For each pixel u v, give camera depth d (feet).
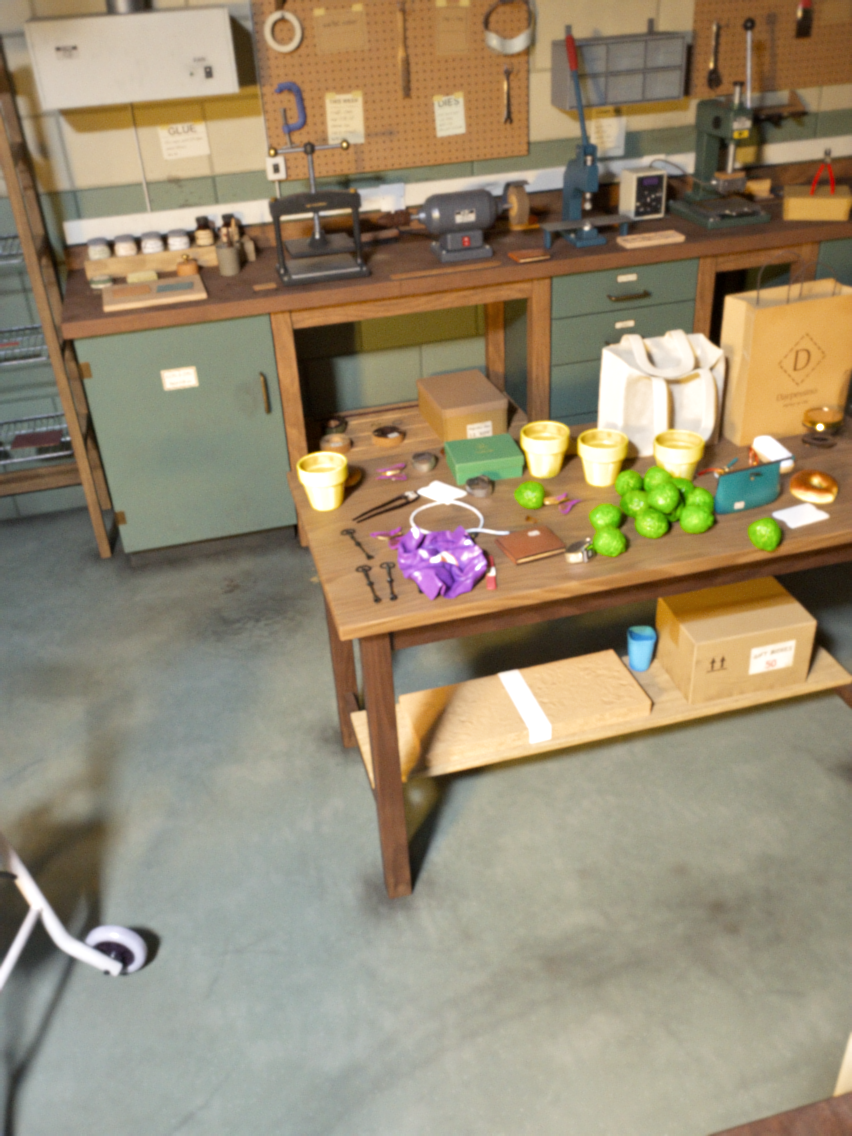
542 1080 6.105
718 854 7.499
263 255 11.332
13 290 11.269
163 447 10.592
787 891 7.184
